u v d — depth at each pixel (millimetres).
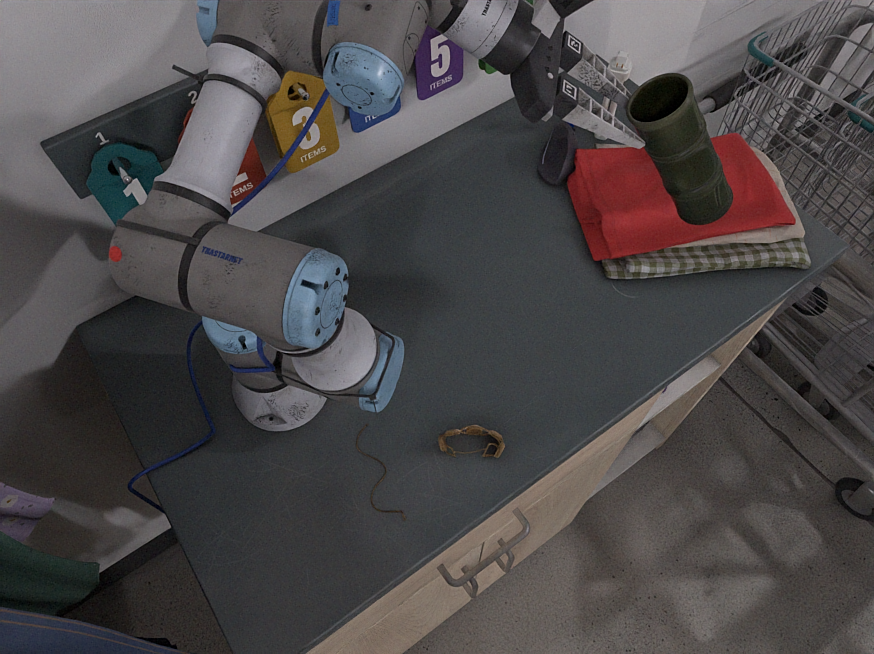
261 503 795
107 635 579
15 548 687
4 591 729
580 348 893
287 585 746
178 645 1551
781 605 1559
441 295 944
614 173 1011
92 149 737
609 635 1536
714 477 1721
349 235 1005
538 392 861
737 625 1539
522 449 821
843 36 1504
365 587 743
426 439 832
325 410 856
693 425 1797
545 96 550
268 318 456
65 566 779
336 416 851
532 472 806
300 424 842
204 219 487
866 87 2461
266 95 529
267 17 503
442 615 1373
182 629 1568
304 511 789
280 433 841
